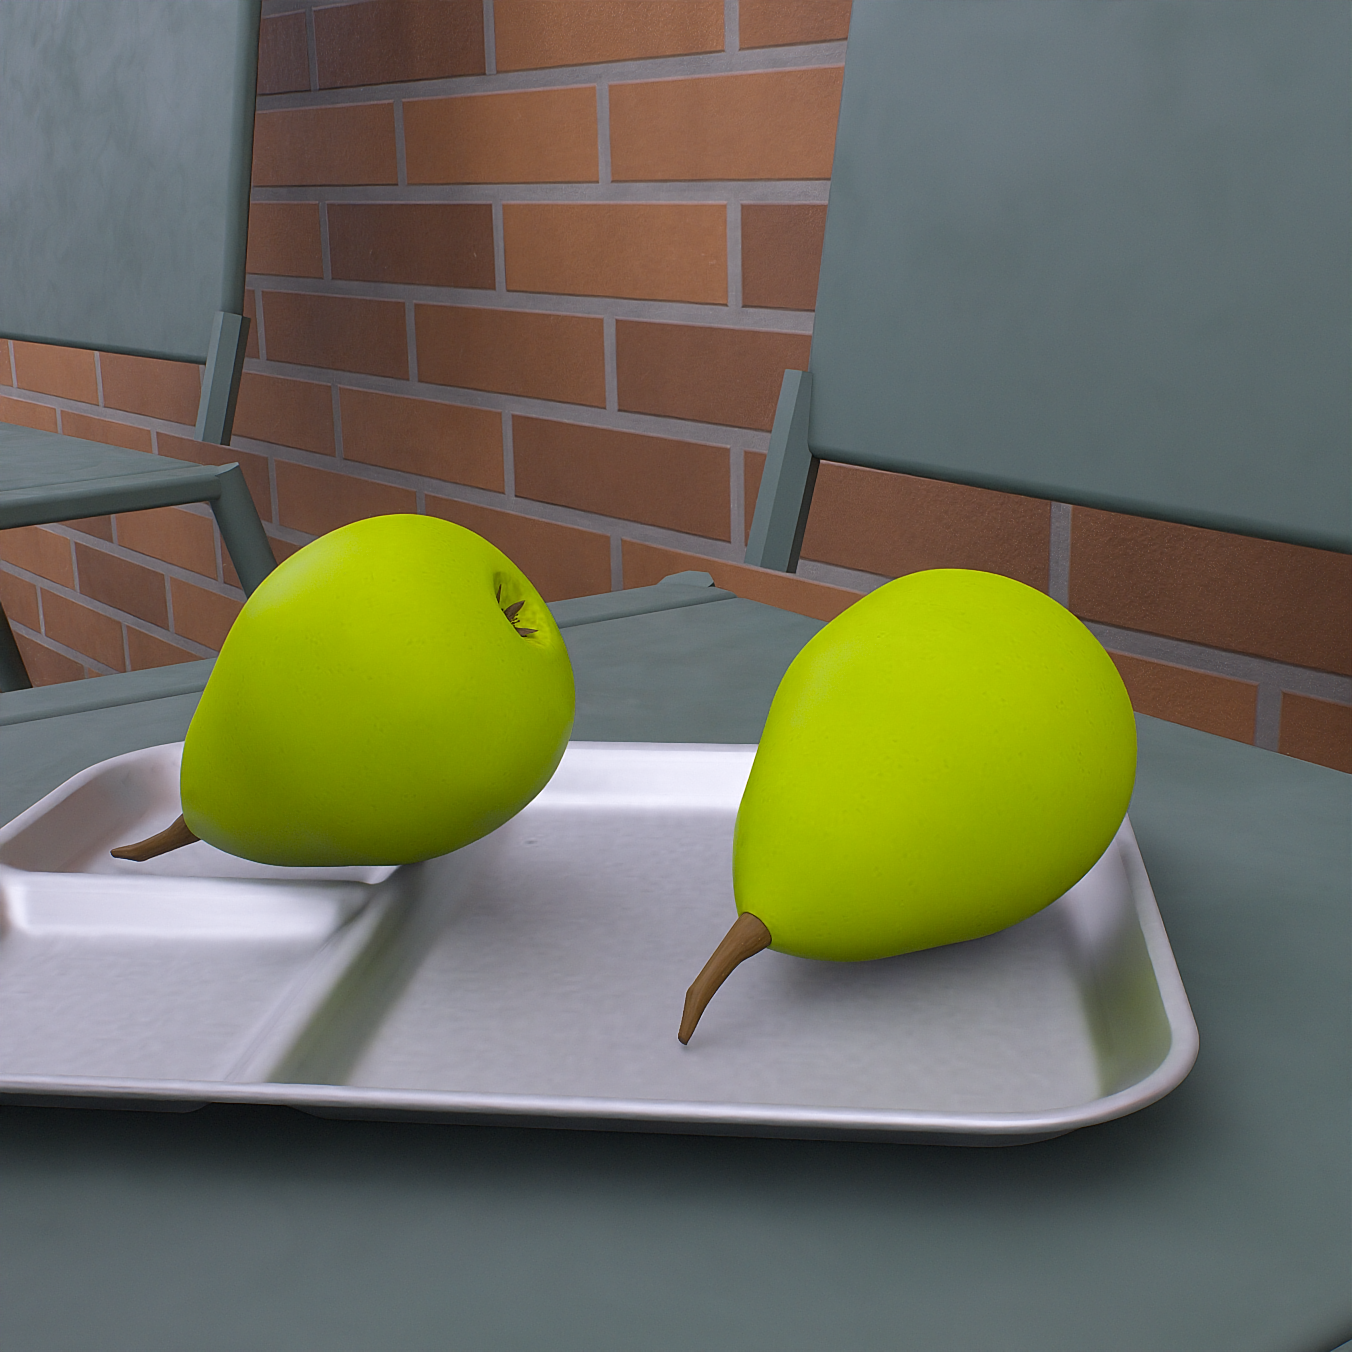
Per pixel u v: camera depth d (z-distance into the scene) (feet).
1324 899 1.309
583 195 3.425
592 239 3.427
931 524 2.875
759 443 3.161
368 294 4.108
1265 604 2.425
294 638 1.202
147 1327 0.848
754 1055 1.092
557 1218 0.930
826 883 1.118
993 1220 0.920
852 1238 0.907
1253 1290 0.859
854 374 2.157
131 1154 0.999
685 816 1.490
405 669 1.184
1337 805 1.499
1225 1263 0.880
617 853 1.420
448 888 1.329
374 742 1.189
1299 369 1.660
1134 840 1.293
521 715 1.224
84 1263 0.899
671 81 3.172
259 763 1.225
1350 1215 0.918
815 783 1.133
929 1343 0.825
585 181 3.412
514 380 3.714
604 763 1.524
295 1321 0.850
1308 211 1.651
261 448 4.664
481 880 1.367
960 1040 1.105
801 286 3.009
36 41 3.986
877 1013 1.143
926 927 1.148
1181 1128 1.004
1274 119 1.679
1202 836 1.436
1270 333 1.685
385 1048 1.109
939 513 2.858
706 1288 0.869
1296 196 1.661
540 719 1.241
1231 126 1.718
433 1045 1.113
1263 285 1.691
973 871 1.134
